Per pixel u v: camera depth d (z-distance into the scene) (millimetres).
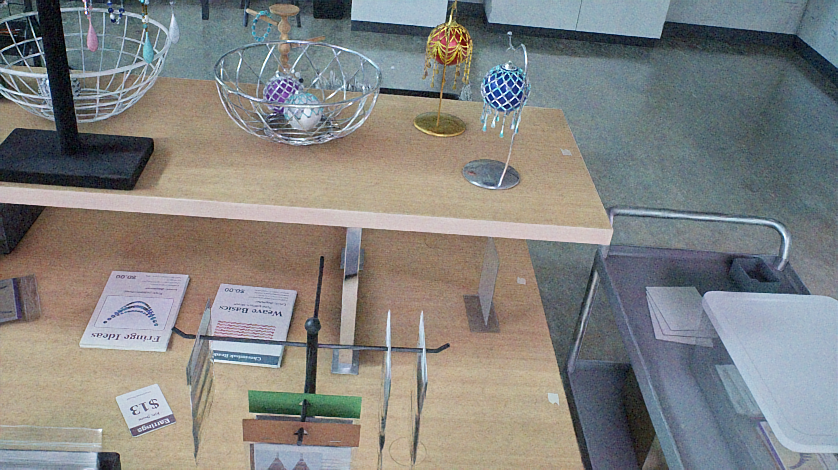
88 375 1204
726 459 1244
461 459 1141
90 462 933
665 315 1535
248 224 1593
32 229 1504
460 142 1271
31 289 1358
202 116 1257
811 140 4419
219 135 1209
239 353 1269
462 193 1135
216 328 1313
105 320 1301
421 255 1563
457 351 1336
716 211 3618
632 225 3437
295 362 1275
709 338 1495
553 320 2828
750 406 1316
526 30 5391
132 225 1549
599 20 5293
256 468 742
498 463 1142
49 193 1037
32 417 1124
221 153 1162
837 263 3346
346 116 1309
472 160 1223
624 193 3672
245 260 1491
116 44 4566
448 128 1295
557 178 1202
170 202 1050
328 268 1496
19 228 1457
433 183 1150
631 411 1746
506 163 1126
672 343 1474
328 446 780
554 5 5229
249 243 1538
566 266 3122
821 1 5462
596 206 1142
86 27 4745
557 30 5396
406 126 1300
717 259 1727
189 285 1411
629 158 3985
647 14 5278
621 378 1881
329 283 1458
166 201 1049
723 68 5277
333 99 1360
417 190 1129
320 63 4624
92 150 1088
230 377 1232
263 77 4372
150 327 1298
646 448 1620
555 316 2848
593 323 2836
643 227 3432
